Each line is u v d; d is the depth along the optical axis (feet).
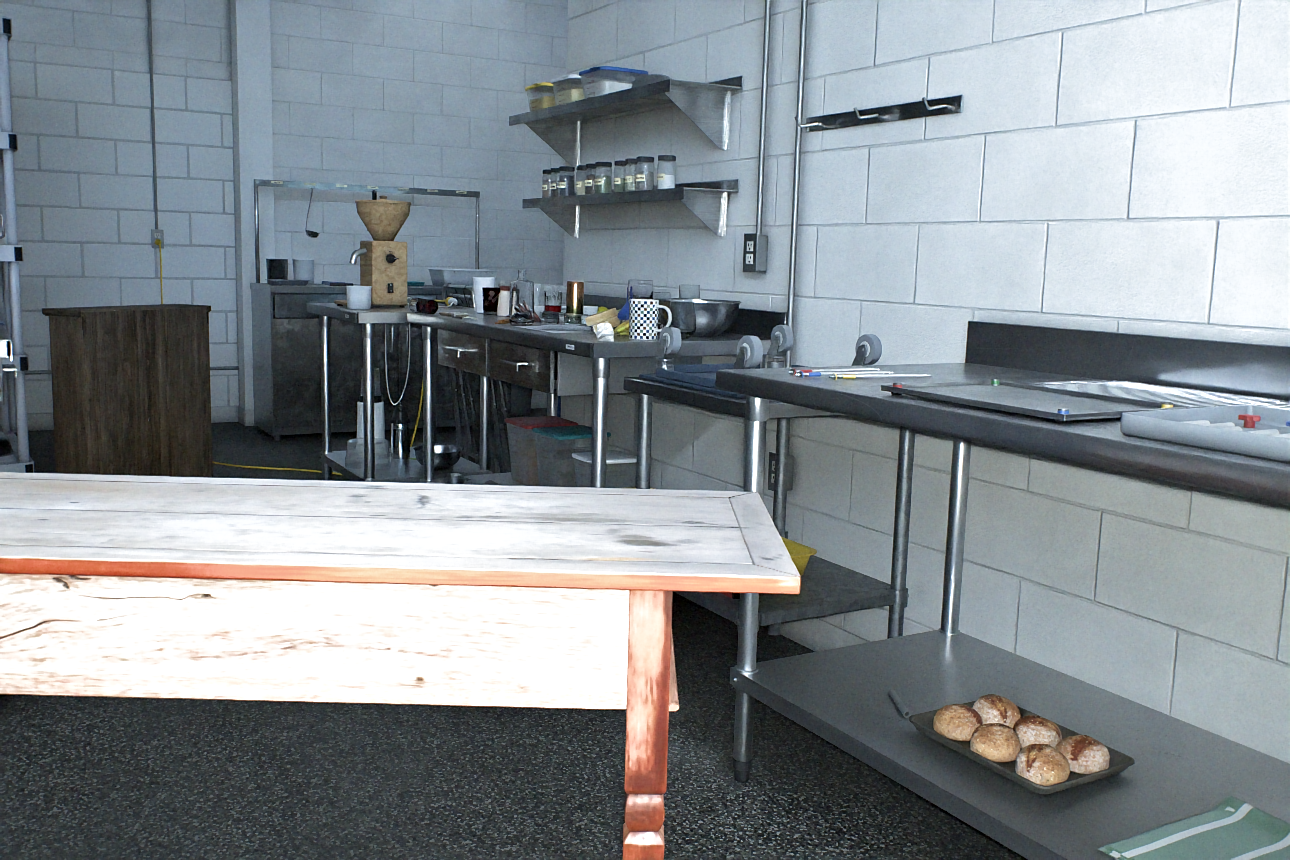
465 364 12.810
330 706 9.320
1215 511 7.307
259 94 23.033
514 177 26.645
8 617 4.204
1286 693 6.960
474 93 25.895
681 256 12.719
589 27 14.340
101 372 16.027
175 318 17.170
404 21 24.902
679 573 4.080
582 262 14.816
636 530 4.705
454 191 24.667
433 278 24.286
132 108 22.519
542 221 27.143
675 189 11.520
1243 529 7.149
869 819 7.670
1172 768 6.663
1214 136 7.191
